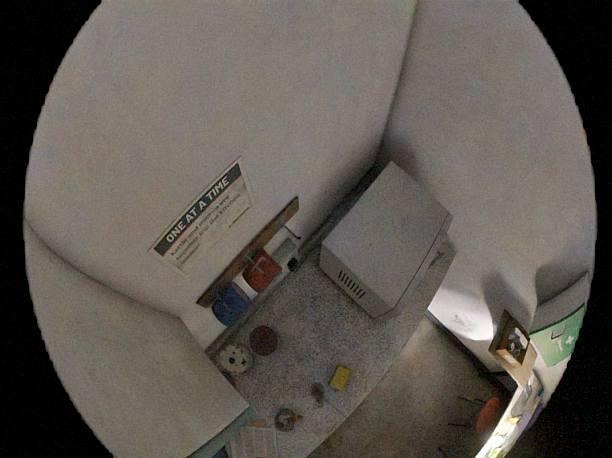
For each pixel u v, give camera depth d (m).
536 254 0.663
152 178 0.286
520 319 0.908
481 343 1.388
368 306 0.931
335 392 0.874
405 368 1.669
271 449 0.747
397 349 0.943
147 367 0.249
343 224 0.880
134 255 0.324
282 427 0.760
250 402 0.846
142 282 0.372
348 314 1.012
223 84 0.293
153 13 0.139
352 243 0.852
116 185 0.234
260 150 0.460
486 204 0.811
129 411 0.139
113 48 0.127
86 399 0.080
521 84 0.400
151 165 0.273
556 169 0.421
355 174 1.076
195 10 0.179
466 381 1.553
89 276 0.243
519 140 0.526
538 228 0.607
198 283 0.552
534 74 0.325
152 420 0.165
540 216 0.576
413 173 1.068
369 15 0.414
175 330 0.460
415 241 0.855
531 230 0.647
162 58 0.192
